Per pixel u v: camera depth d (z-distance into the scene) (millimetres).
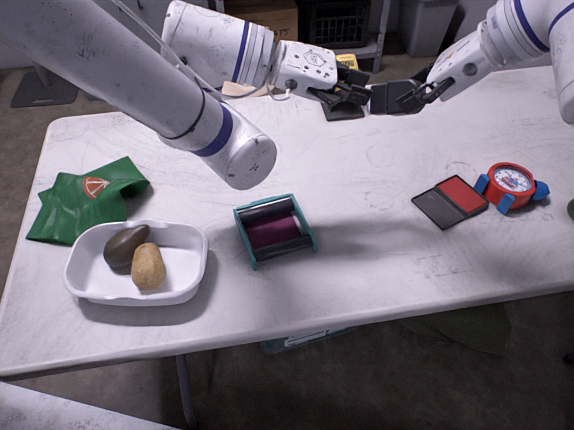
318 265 950
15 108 2528
